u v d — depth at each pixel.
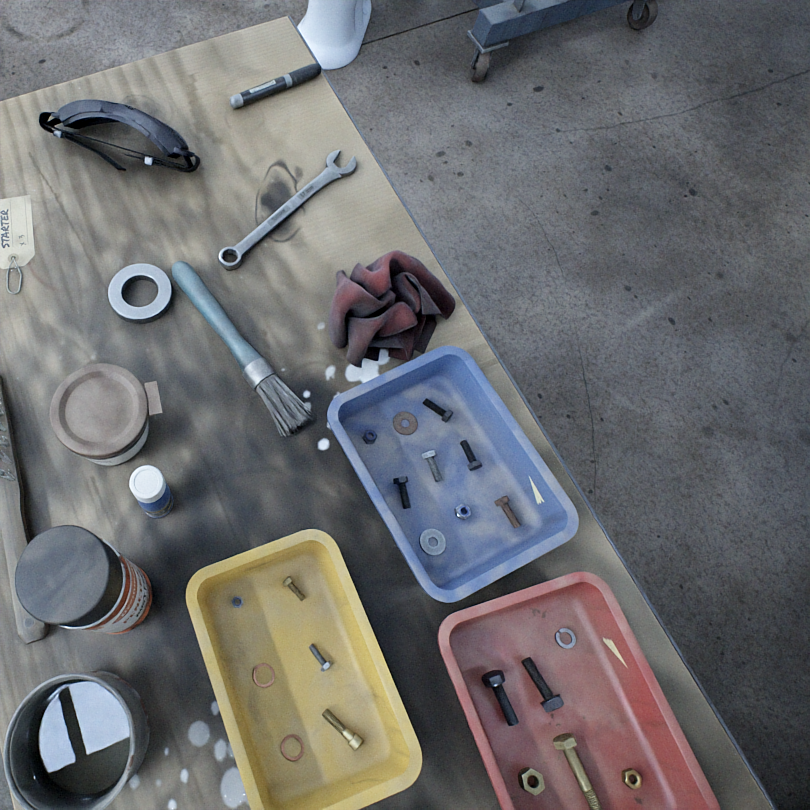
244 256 0.735
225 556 0.608
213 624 0.577
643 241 1.756
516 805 0.526
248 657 0.571
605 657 0.565
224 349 0.691
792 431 1.546
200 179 0.778
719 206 1.798
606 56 2.020
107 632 0.551
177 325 0.702
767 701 1.326
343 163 0.785
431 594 0.550
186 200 0.766
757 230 1.766
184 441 0.651
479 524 0.613
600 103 1.946
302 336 0.695
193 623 0.543
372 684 0.547
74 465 0.643
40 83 2.001
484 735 0.514
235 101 0.805
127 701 0.505
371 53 2.035
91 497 0.631
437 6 2.112
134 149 0.796
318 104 0.821
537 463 0.593
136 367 0.683
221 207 0.762
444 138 1.901
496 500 0.616
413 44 2.048
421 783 0.536
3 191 0.774
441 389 0.666
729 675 1.345
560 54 2.025
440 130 1.912
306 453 0.645
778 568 1.426
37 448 0.650
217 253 0.737
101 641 0.581
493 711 0.552
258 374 0.647
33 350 0.693
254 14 2.107
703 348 1.632
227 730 0.513
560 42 2.045
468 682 0.561
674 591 1.410
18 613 0.573
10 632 0.584
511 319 1.669
